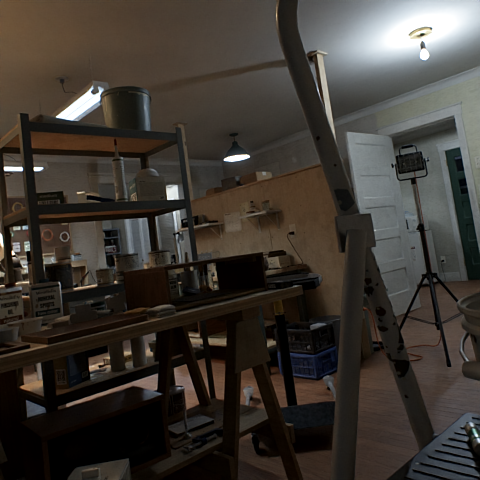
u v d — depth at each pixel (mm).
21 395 1997
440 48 4103
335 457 430
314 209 3863
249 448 2268
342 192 543
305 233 3943
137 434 1724
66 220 2302
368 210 5073
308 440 2264
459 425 539
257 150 7167
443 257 7486
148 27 3018
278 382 3287
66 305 5204
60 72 3502
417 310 5299
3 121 4387
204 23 3069
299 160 6598
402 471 455
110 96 2316
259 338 1710
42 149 2279
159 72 3762
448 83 5031
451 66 4625
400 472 454
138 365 2088
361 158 5145
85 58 3331
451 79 4986
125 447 1496
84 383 1925
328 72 4306
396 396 2688
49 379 1785
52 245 5706
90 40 3081
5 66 3280
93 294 1957
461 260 7273
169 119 5057
